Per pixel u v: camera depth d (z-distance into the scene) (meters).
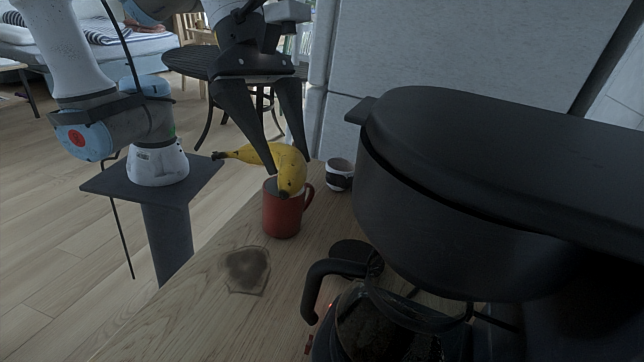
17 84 3.432
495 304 0.374
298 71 2.520
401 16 0.682
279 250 0.570
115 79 3.716
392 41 0.711
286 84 0.400
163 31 4.321
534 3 0.601
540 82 0.658
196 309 0.451
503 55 0.656
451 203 0.172
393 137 0.189
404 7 0.672
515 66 0.659
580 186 0.163
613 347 0.180
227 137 3.017
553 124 0.245
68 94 0.475
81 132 0.494
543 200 0.148
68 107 0.485
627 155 0.209
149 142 0.642
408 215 0.190
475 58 0.675
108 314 1.391
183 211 0.772
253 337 0.427
